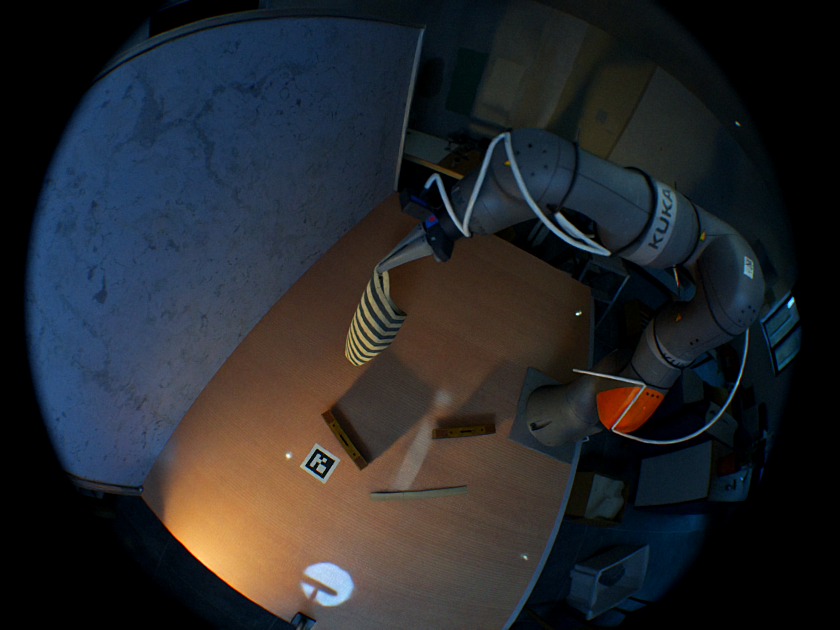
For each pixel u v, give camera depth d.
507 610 0.411
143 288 0.378
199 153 0.376
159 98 0.221
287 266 0.892
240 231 0.606
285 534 0.502
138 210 0.303
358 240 1.176
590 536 1.071
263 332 0.846
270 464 0.613
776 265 1.291
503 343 0.993
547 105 2.394
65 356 0.187
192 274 0.508
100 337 0.285
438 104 2.994
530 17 1.626
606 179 0.237
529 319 1.085
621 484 1.128
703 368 2.129
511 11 1.654
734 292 0.181
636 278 2.789
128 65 0.111
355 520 0.571
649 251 0.262
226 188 0.494
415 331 0.960
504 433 0.789
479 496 0.659
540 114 2.522
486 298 1.109
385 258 0.465
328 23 0.415
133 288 0.352
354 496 0.613
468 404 0.833
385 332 0.640
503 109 2.692
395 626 0.366
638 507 1.046
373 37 0.576
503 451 0.753
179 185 0.371
